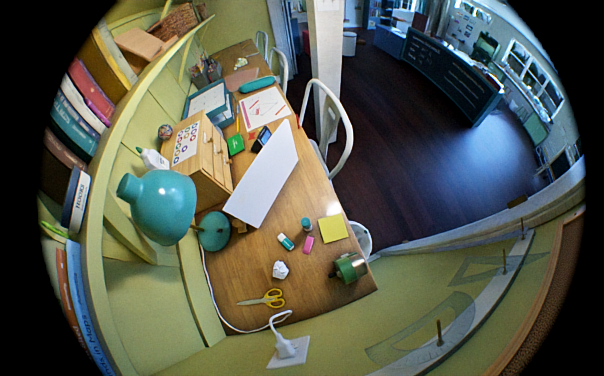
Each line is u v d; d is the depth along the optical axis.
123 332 0.094
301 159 0.605
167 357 0.156
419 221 1.221
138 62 0.193
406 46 1.831
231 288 0.458
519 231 0.125
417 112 1.663
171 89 0.553
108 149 0.081
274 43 1.441
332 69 0.834
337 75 0.885
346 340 0.225
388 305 0.296
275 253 0.494
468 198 1.242
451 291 0.195
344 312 0.373
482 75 0.950
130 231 0.164
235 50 1.151
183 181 0.252
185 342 0.242
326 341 0.247
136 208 0.175
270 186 0.490
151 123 0.403
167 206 0.210
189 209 0.251
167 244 0.234
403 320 0.206
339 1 0.428
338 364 0.159
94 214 0.057
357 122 1.620
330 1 0.422
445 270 0.289
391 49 2.180
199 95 0.718
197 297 0.380
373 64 2.109
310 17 0.533
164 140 0.412
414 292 0.288
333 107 0.664
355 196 1.338
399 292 0.334
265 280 0.465
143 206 0.180
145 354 0.107
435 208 1.245
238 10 0.888
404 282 0.380
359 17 2.819
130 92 0.130
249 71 0.900
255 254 0.496
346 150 0.568
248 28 1.143
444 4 1.503
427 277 0.321
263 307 0.434
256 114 0.715
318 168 0.587
